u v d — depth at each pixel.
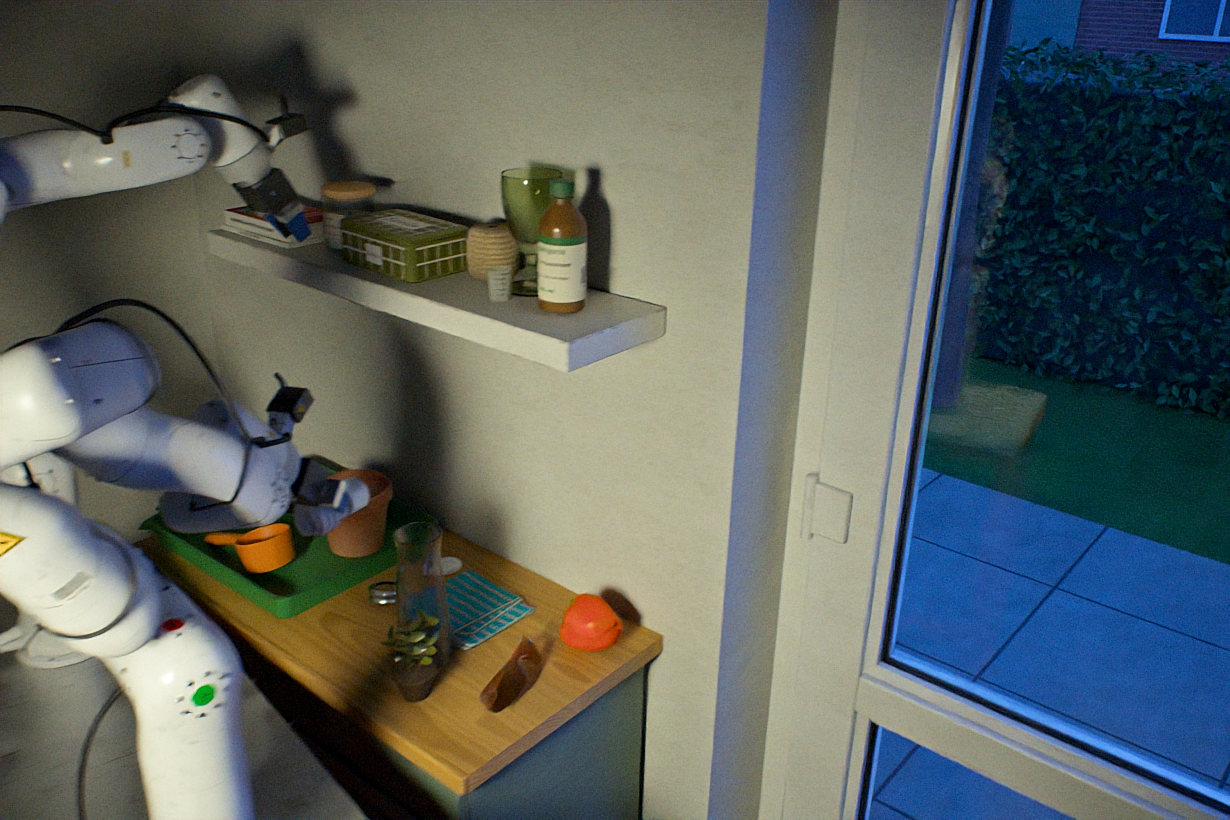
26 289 1.928
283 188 1.498
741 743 1.688
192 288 2.178
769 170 1.299
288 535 1.733
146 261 2.087
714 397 1.415
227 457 1.103
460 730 1.403
